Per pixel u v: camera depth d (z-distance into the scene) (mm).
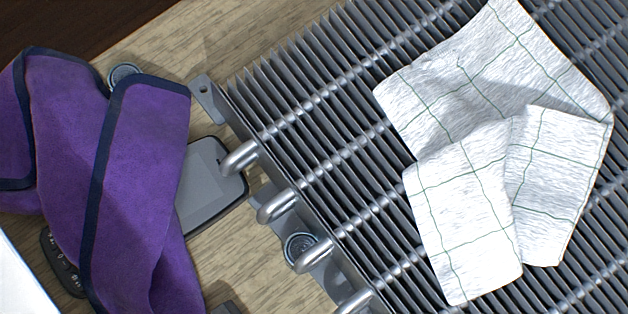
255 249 814
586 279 772
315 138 809
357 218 776
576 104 784
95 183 785
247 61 853
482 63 795
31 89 817
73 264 785
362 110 811
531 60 794
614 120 801
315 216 768
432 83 791
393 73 801
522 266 770
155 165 789
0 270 633
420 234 768
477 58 798
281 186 801
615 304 775
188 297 777
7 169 804
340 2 869
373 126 795
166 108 827
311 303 804
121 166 787
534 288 776
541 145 779
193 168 813
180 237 790
